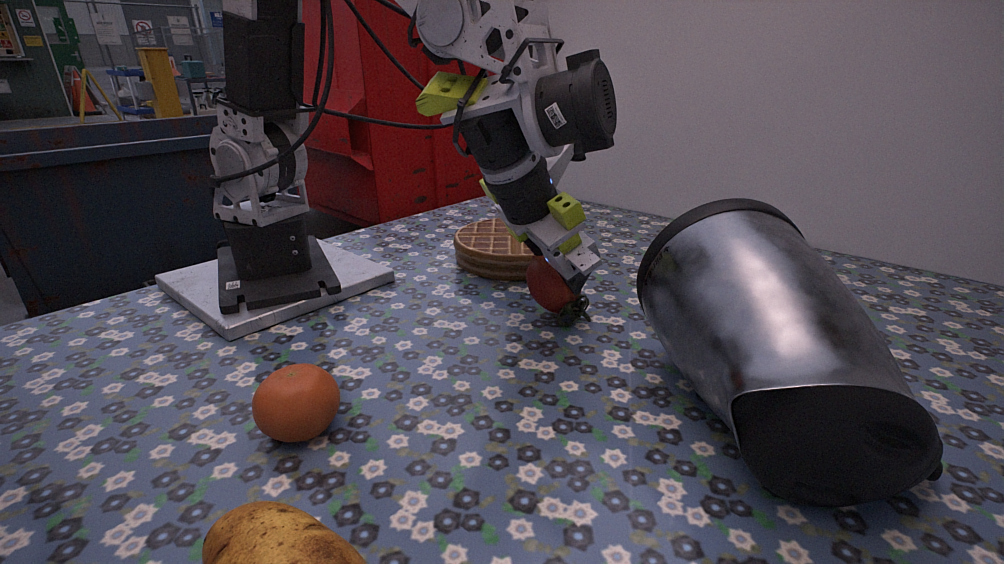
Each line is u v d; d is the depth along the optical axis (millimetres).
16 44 10195
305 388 386
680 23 827
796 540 324
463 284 679
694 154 880
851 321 339
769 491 360
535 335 557
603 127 409
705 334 375
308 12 2771
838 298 352
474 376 487
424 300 635
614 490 361
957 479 370
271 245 617
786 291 354
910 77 666
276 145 576
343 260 710
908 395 300
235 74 523
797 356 321
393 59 591
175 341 546
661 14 842
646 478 371
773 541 323
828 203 772
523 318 593
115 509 346
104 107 11012
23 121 8488
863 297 643
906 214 715
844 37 697
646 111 911
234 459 388
